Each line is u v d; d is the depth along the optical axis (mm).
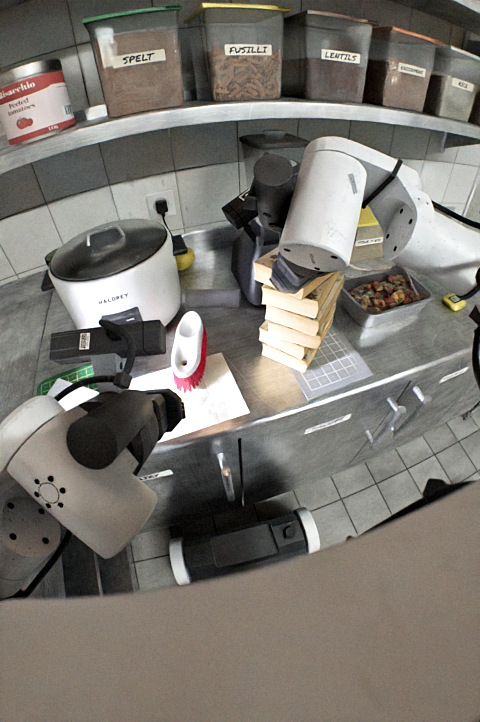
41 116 421
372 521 1212
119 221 748
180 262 908
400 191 230
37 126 430
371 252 937
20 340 799
